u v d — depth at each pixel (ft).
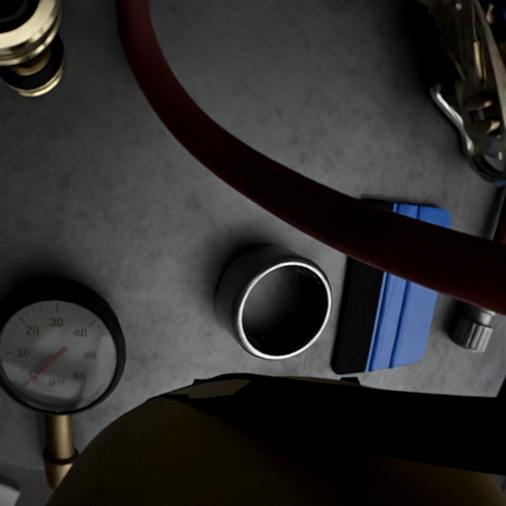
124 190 0.554
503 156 0.854
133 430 0.182
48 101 0.480
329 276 0.728
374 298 0.761
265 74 0.590
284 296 0.701
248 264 0.602
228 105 0.581
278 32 0.579
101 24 0.478
